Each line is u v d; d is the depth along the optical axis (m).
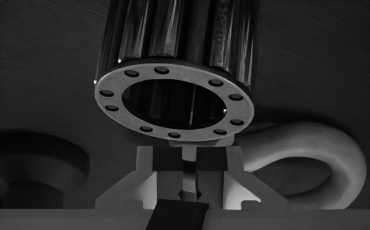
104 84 0.327
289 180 0.560
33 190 0.536
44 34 0.428
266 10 0.383
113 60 0.325
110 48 0.337
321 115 0.469
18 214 0.210
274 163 0.538
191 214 0.208
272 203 0.229
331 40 0.399
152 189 0.246
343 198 0.497
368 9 0.372
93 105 0.495
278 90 0.450
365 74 0.423
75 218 0.208
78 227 0.205
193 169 0.462
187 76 0.313
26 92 0.491
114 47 0.328
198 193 0.253
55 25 0.419
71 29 0.420
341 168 0.478
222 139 0.451
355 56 0.409
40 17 0.414
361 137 0.488
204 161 0.250
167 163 0.249
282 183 0.566
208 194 0.250
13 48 0.445
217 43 0.316
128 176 0.242
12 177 0.544
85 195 0.637
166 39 0.311
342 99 0.450
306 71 0.428
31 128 0.537
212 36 0.319
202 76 0.312
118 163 0.571
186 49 0.313
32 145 0.537
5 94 0.497
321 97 0.451
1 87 0.489
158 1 0.322
